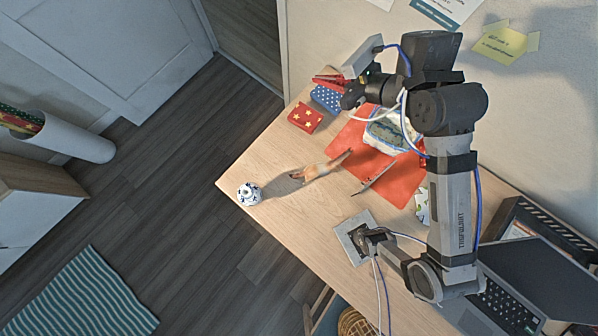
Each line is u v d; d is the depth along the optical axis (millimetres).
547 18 433
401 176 809
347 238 737
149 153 1614
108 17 1129
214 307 1329
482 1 476
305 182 799
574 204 708
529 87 542
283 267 1394
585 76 461
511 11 459
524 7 442
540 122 587
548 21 436
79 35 1078
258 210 774
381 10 636
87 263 1389
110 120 1658
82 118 1504
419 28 605
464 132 260
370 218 756
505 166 771
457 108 249
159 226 1465
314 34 887
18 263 1398
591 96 479
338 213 771
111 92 1353
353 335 807
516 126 637
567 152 600
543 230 753
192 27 1535
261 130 1669
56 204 1322
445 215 287
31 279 1371
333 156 830
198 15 1551
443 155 272
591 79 459
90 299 1334
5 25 868
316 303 1163
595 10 388
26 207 1191
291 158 830
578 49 438
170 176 1563
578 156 590
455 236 291
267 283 1367
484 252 667
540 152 650
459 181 277
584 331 655
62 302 1329
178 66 1634
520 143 669
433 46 261
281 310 1325
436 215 298
